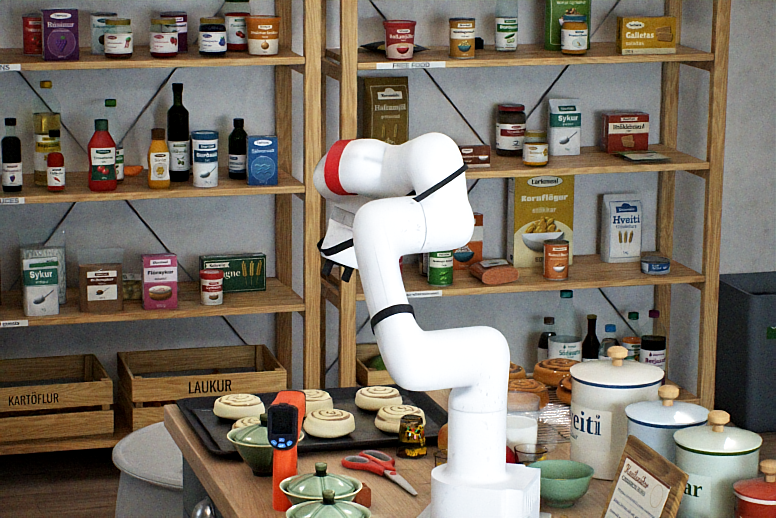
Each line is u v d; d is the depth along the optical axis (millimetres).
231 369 6549
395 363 2900
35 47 5956
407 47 6121
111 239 6366
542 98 6615
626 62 6271
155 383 6112
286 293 6287
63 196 5906
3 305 6109
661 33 6312
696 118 6792
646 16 6330
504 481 2970
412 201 2986
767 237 6945
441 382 2911
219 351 6464
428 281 6318
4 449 6008
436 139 3017
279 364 6269
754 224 6923
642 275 6472
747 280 6896
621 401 3235
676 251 6869
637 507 2938
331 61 6261
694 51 6390
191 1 6285
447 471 2993
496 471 2970
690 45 6736
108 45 5904
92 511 5915
